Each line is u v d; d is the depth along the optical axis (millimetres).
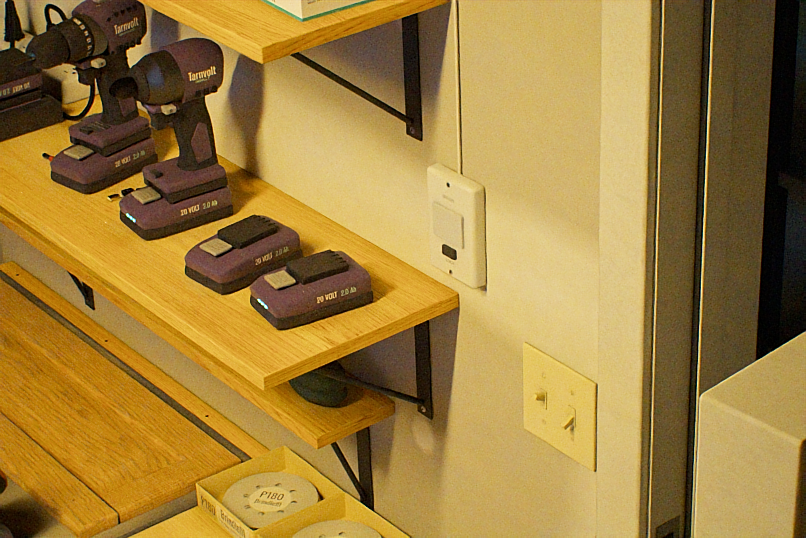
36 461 2757
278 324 2231
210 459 2745
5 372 2963
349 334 2225
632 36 1892
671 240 1999
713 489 703
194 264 2325
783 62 3428
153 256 2400
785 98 3465
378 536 2581
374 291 2306
